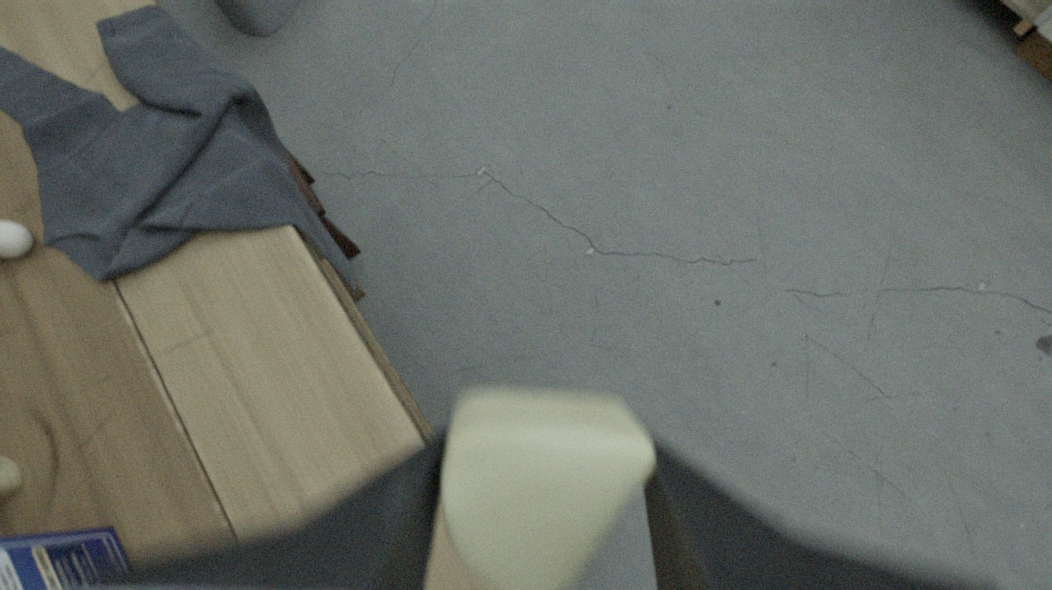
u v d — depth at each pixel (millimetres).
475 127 1543
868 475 1226
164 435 446
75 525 429
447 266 1426
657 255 1403
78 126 527
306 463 433
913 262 1360
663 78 1554
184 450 441
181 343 468
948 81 1499
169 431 447
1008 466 1216
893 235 1383
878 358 1298
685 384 1305
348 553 81
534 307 1381
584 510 110
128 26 565
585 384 1319
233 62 1655
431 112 1565
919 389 1272
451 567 405
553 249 1423
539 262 1415
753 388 1294
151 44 547
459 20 1653
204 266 487
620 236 1423
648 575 1193
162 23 565
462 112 1559
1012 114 1460
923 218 1391
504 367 1342
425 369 1351
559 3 1650
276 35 1675
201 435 444
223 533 421
